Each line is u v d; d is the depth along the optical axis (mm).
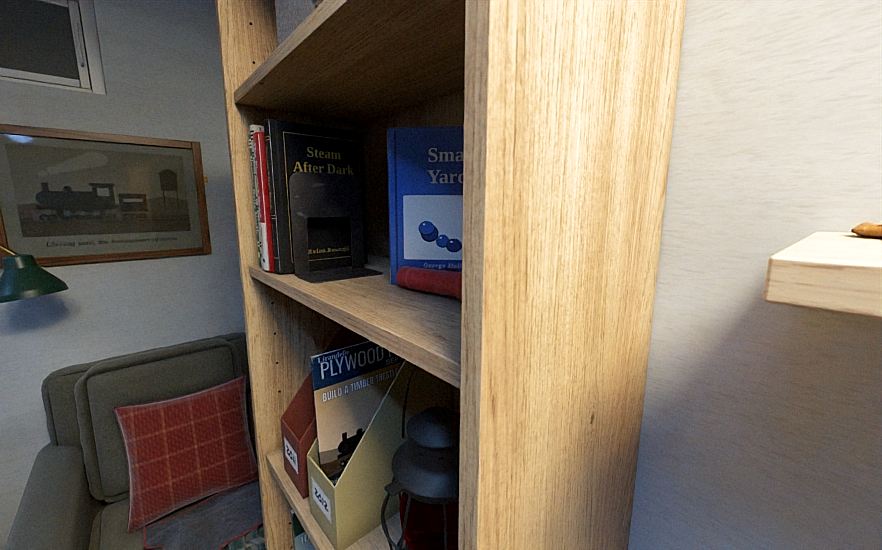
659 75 338
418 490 398
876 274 139
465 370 236
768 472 351
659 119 352
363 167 659
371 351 634
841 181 295
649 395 426
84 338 1318
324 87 552
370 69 480
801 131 309
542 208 244
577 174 267
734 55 336
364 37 388
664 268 400
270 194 573
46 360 1262
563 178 256
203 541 992
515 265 233
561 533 329
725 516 381
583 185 275
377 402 649
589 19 251
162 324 1464
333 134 615
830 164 298
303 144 585
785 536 346
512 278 232
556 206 255
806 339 320
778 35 313
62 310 1272
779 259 160
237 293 1628
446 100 600
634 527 457
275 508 786
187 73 1412
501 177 213
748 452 361
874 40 275
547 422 286
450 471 408
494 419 240
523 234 234
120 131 1309
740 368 358
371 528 574
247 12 634
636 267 362
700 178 366
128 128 1322
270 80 521
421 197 494
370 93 582
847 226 295
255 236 689
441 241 501
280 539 803
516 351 246
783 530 347
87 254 1283
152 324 1443
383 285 514
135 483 1094
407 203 497
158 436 1133
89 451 1159
